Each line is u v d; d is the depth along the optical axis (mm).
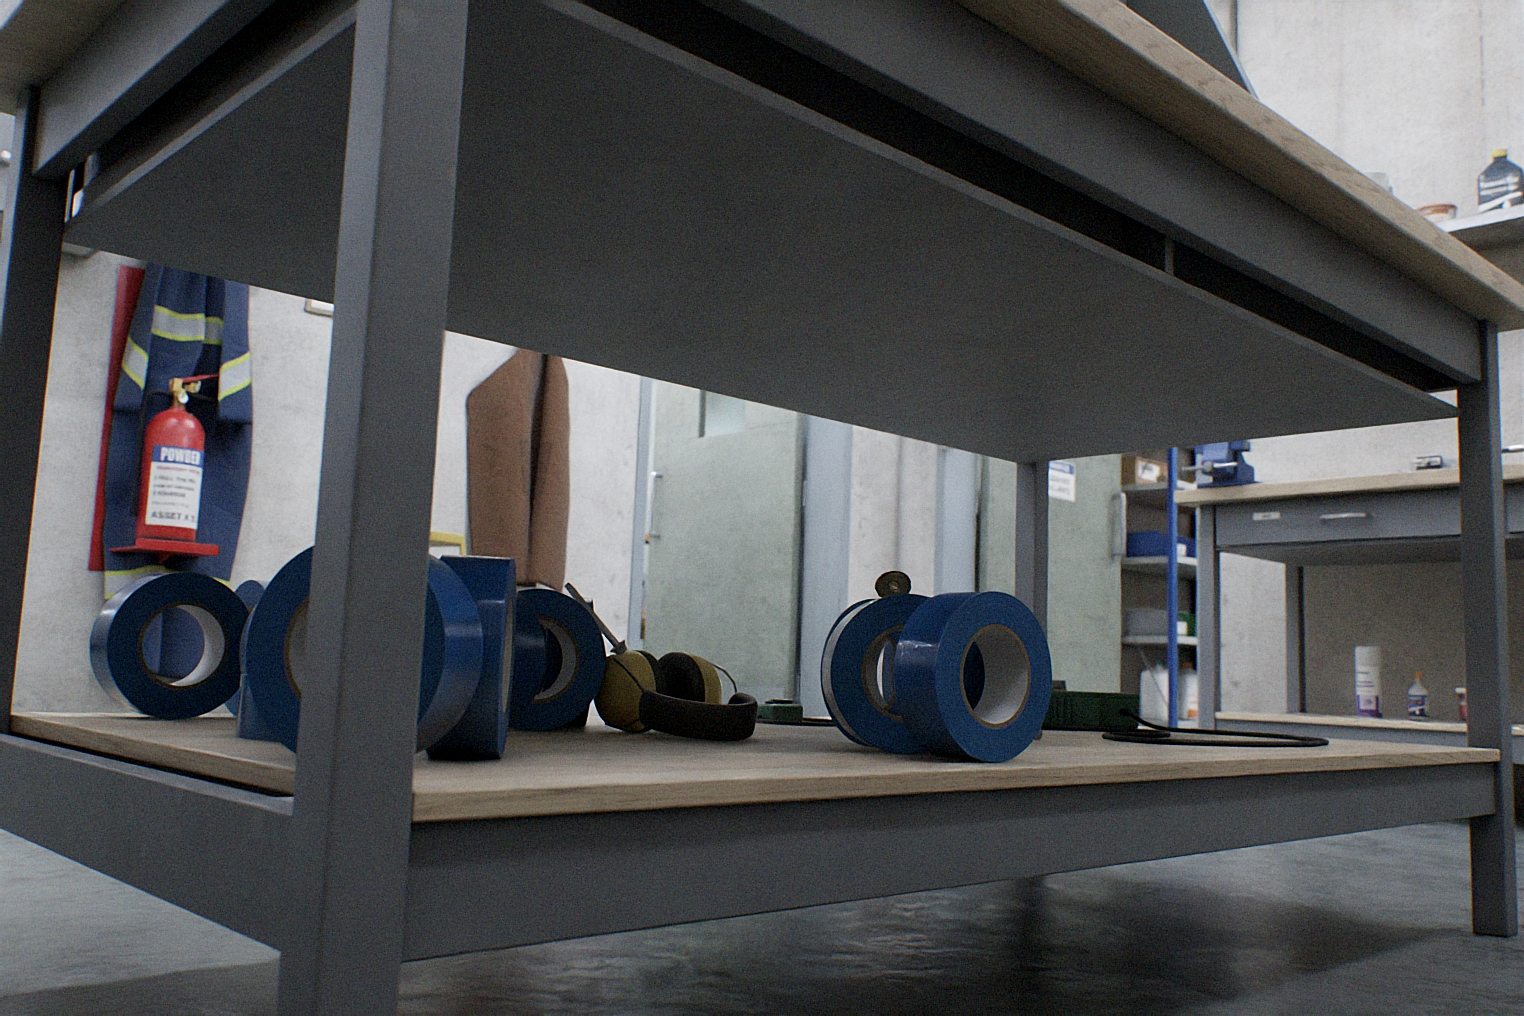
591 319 1488
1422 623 3897
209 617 1257
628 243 1215
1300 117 4362
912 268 1256
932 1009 1229
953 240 1171
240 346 3431
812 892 849
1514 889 1740
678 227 1165
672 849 771
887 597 1126
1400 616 3945
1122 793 1112
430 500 665
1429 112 4054
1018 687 1078
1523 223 3657
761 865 819
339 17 827
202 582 1243
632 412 4518
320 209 1155
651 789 753
